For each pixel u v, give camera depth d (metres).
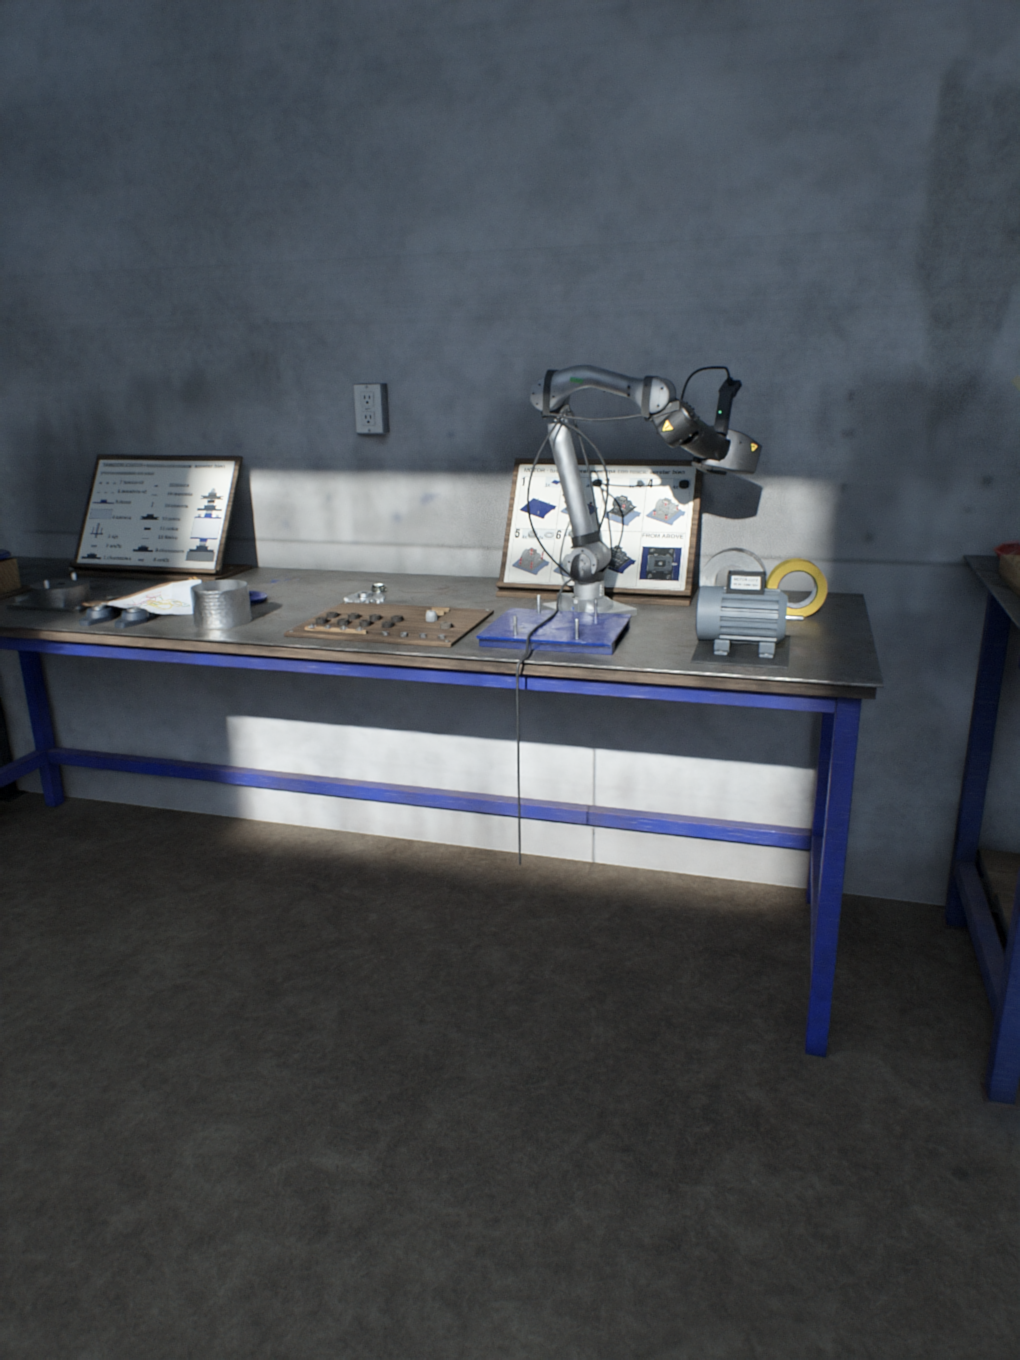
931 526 2.168
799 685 1.664
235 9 2.261
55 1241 1.525
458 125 2.198
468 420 2.394
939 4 1.885
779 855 2.503
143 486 2.617
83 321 2.612
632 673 1.742
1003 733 2.256
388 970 2.197
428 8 2.144
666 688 1.764
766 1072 1.861
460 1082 1.849
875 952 2.232
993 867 2.194
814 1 1.941
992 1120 1.734
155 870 2.658
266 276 2.431
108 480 2.652
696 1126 1.732
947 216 1.985
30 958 2.267
